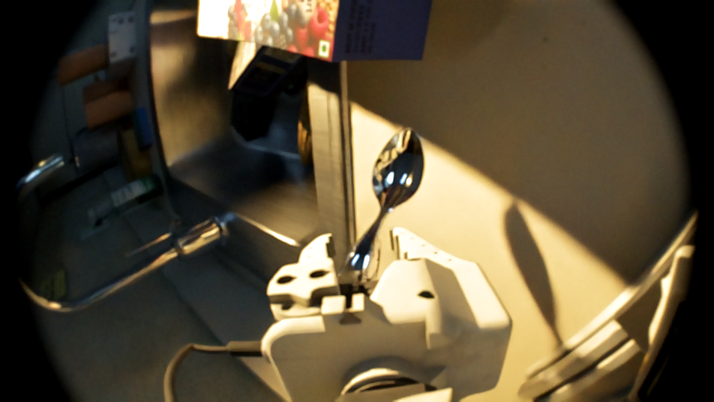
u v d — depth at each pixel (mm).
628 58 85
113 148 695
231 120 590
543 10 106
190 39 493
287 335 71
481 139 164
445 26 146
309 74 221
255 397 312
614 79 97
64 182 998
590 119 116
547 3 102
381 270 262
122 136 584
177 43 476
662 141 88
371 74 192
